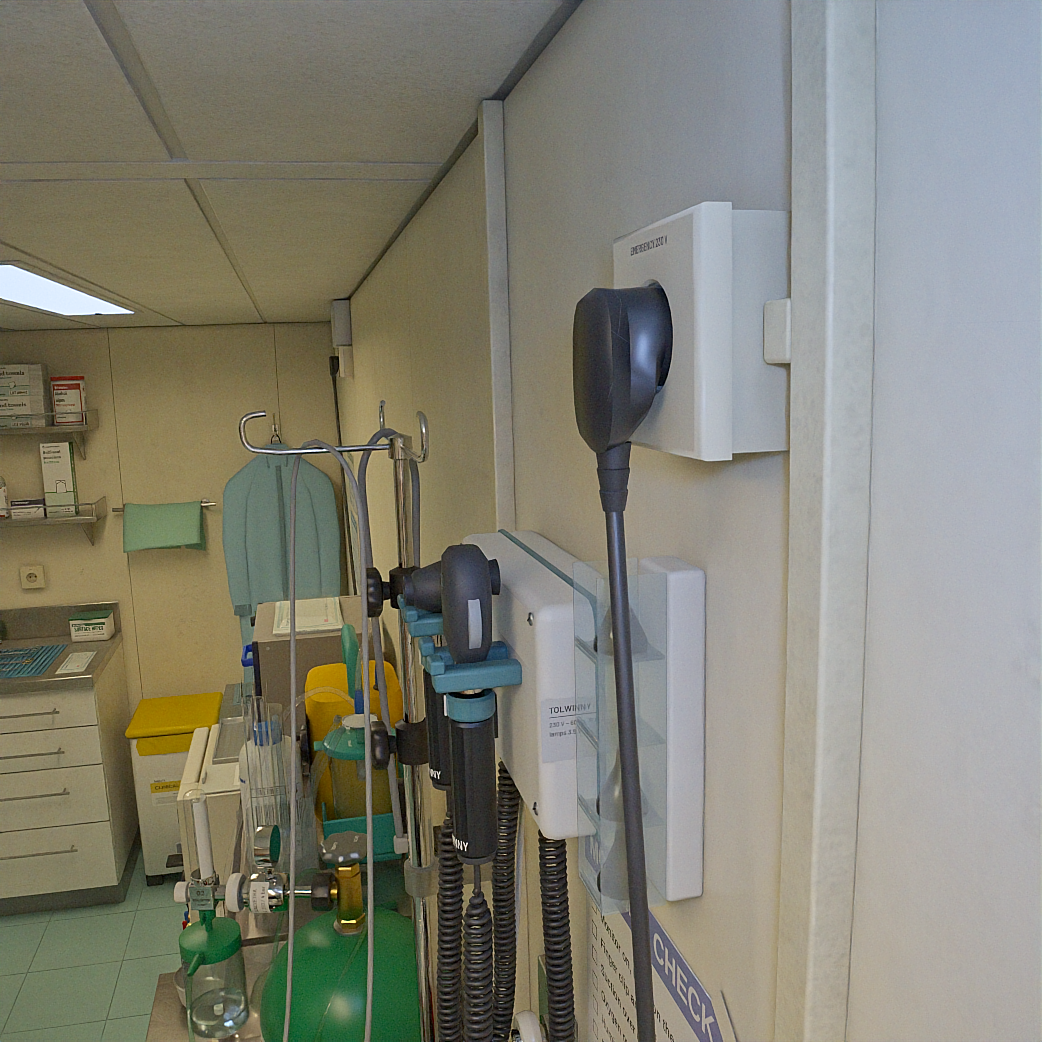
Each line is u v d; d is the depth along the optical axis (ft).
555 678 1.473
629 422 1.063
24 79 1.920
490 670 1.565
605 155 1.561
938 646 0.810
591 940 1.941
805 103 0.862
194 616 11.929
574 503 1.877
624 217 1.495
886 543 0.876
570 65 1.710
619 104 1.480
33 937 9.942
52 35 1.681
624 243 1.155
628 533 1.578
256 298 7.886
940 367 0.784
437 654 1.579
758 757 1.161
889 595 0.876
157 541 11.225
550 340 1.971
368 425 7.040
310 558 11.877
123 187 3.095
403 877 4.410
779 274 0.984
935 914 0.831
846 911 0.959
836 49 0.818
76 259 4.848
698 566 1.305
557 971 1.869
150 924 10.196
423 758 2.795
